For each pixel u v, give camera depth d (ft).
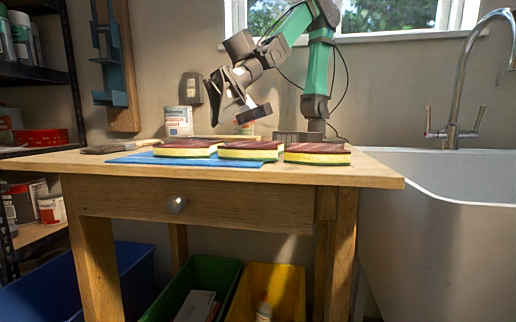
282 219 1.357
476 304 1.022
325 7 2.204
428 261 1.072
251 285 3.284
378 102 2.877
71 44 3.447
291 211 1.338
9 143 3.505
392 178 1.084
